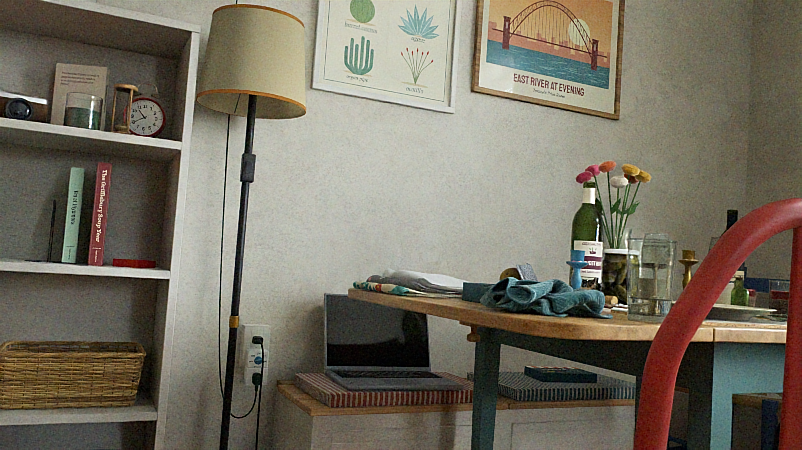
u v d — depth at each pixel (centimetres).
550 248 240.2
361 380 175.3
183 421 185.5
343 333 193.9
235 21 166.2
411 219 217.0
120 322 178.0
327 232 204.8
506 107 233.9
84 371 153.0
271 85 165.3
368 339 196.0
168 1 187.0
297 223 200.9
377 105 213.1
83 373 152.6
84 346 174.2
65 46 174.4
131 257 179.6
